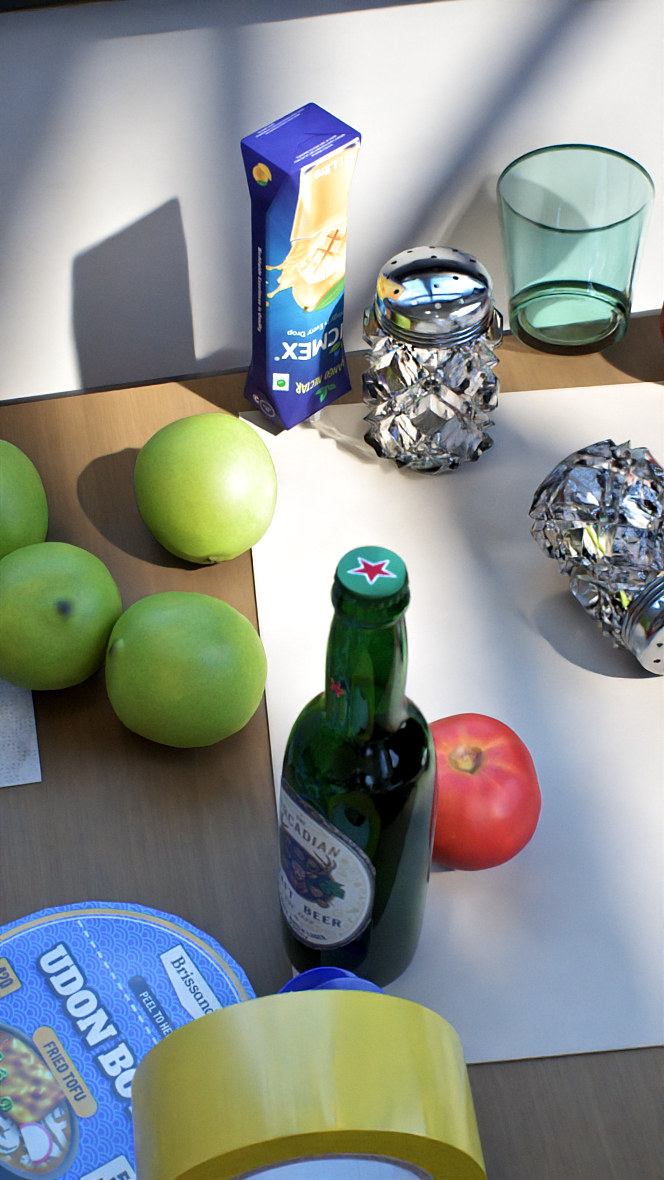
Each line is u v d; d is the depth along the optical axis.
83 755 0.833
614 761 0.828
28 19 0.895
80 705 0.852
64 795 0.819
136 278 1.020
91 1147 0.710
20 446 0.965
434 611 0.887
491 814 0.748
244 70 0.939
